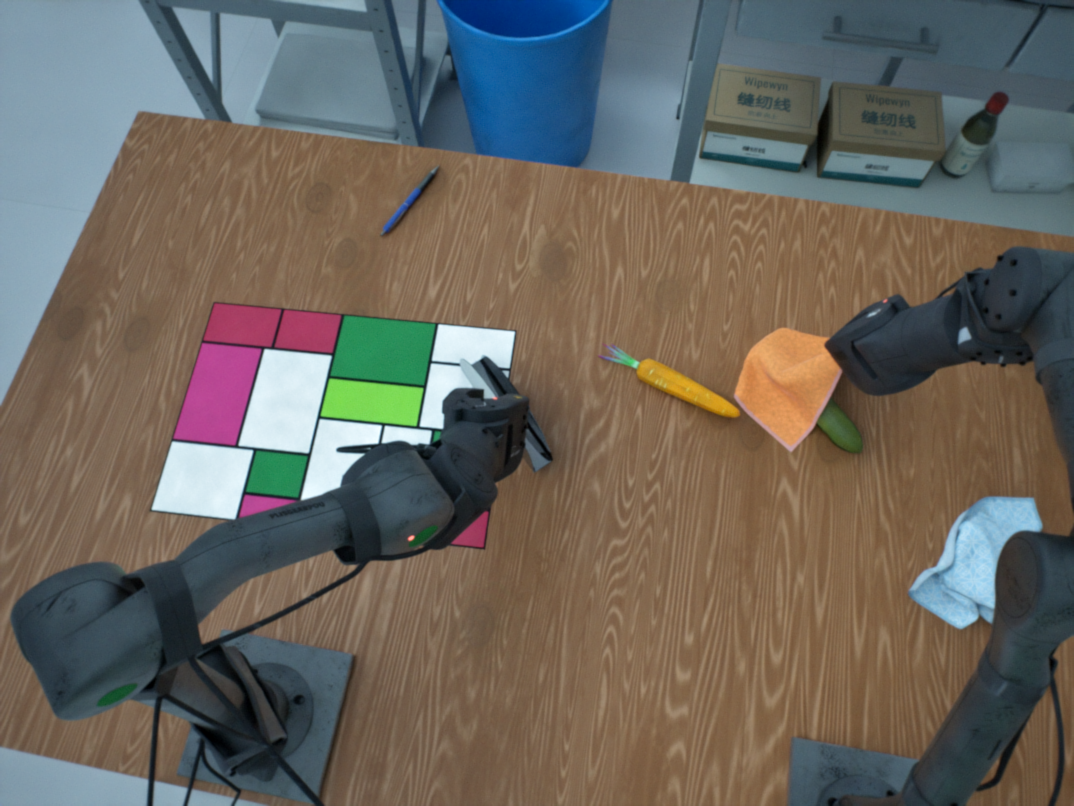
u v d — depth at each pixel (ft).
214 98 6.069
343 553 1.971
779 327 3.555
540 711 2.972
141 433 3.417
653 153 6.826
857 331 2.735
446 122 6.991
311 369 3.515
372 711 2.981
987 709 1.972
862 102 5.637
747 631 3.067
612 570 3.164
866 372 2.833
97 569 1.609
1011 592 1.787
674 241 3.733
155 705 1.838
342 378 3.496
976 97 7.001
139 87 7.210
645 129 6.924
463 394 2.806
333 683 2.979
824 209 3.786
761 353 3.430
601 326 3.572
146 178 3.925
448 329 3.578
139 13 7.559
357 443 3.382
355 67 6.580
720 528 3.219
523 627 3.087
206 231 3.800
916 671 3.000
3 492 3.328
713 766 2.890
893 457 3.319
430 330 3.578
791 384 3.284
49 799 5.014
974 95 7.010
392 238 3.766
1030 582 1.724
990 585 2.995
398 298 3.644
